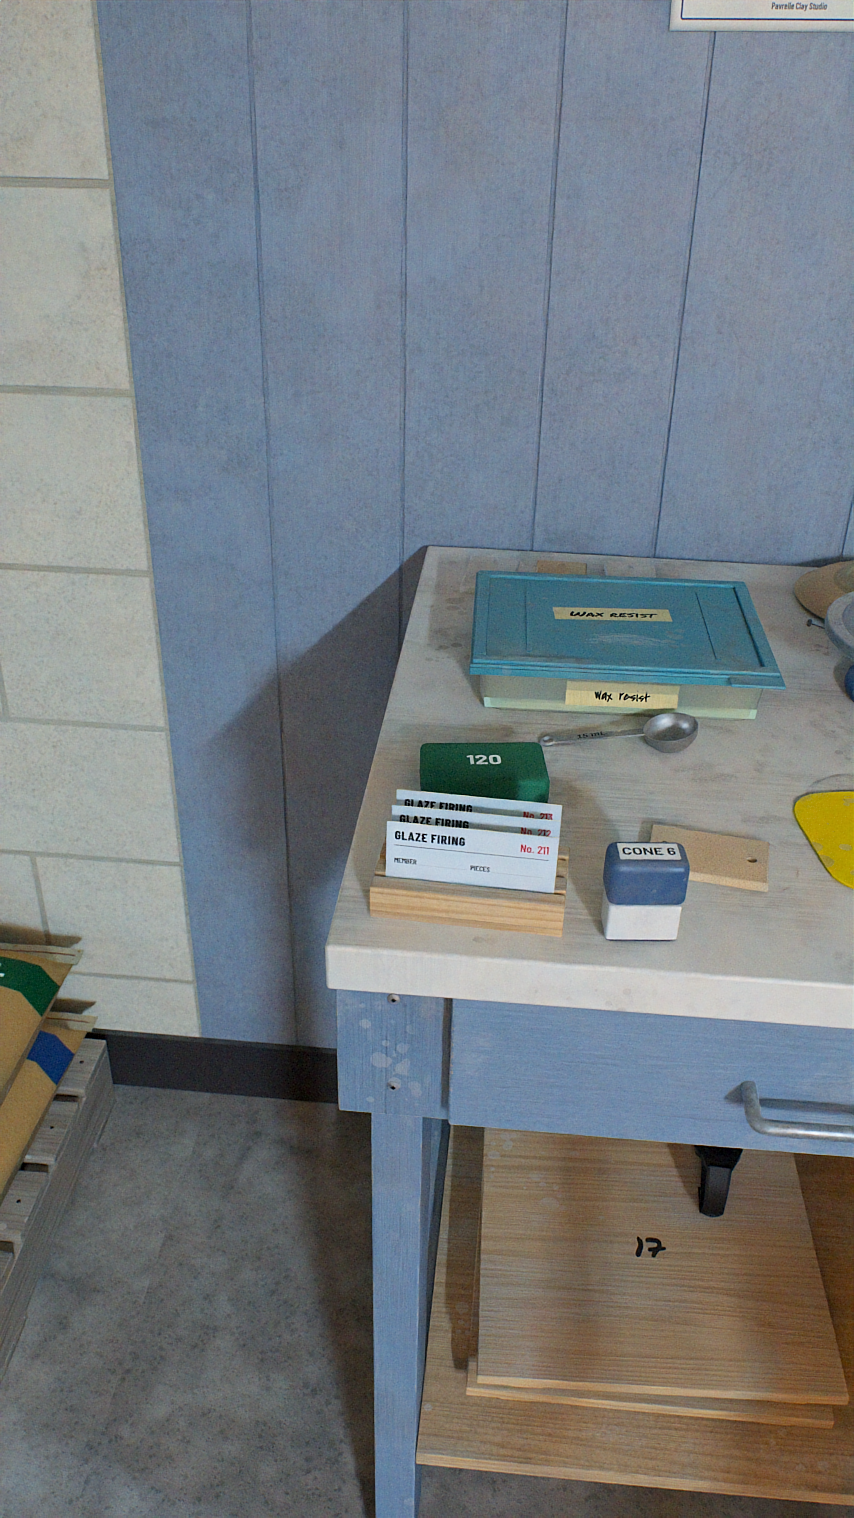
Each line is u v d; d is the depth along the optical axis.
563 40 1.069
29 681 1.459
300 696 1.435
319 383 1.244
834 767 0.937
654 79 1.076
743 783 0.915
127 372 1.257
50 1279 1.513
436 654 1.085
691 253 1.148
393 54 1.085
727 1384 1.121
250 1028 1.719
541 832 0.766
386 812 0.874
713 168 1.108
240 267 1.192
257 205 1.164
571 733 0.973
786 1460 1.120
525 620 1.035
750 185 1.113
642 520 1.287
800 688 1.045
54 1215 1.537
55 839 1.578
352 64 1.092
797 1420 1.125
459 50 1.079
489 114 1.103
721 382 1.206
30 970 1.510
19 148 1.154
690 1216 1.279
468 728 0.976
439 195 1.142
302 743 1.468
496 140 1.113
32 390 1.278
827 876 0.819
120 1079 1.783
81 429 1.292
